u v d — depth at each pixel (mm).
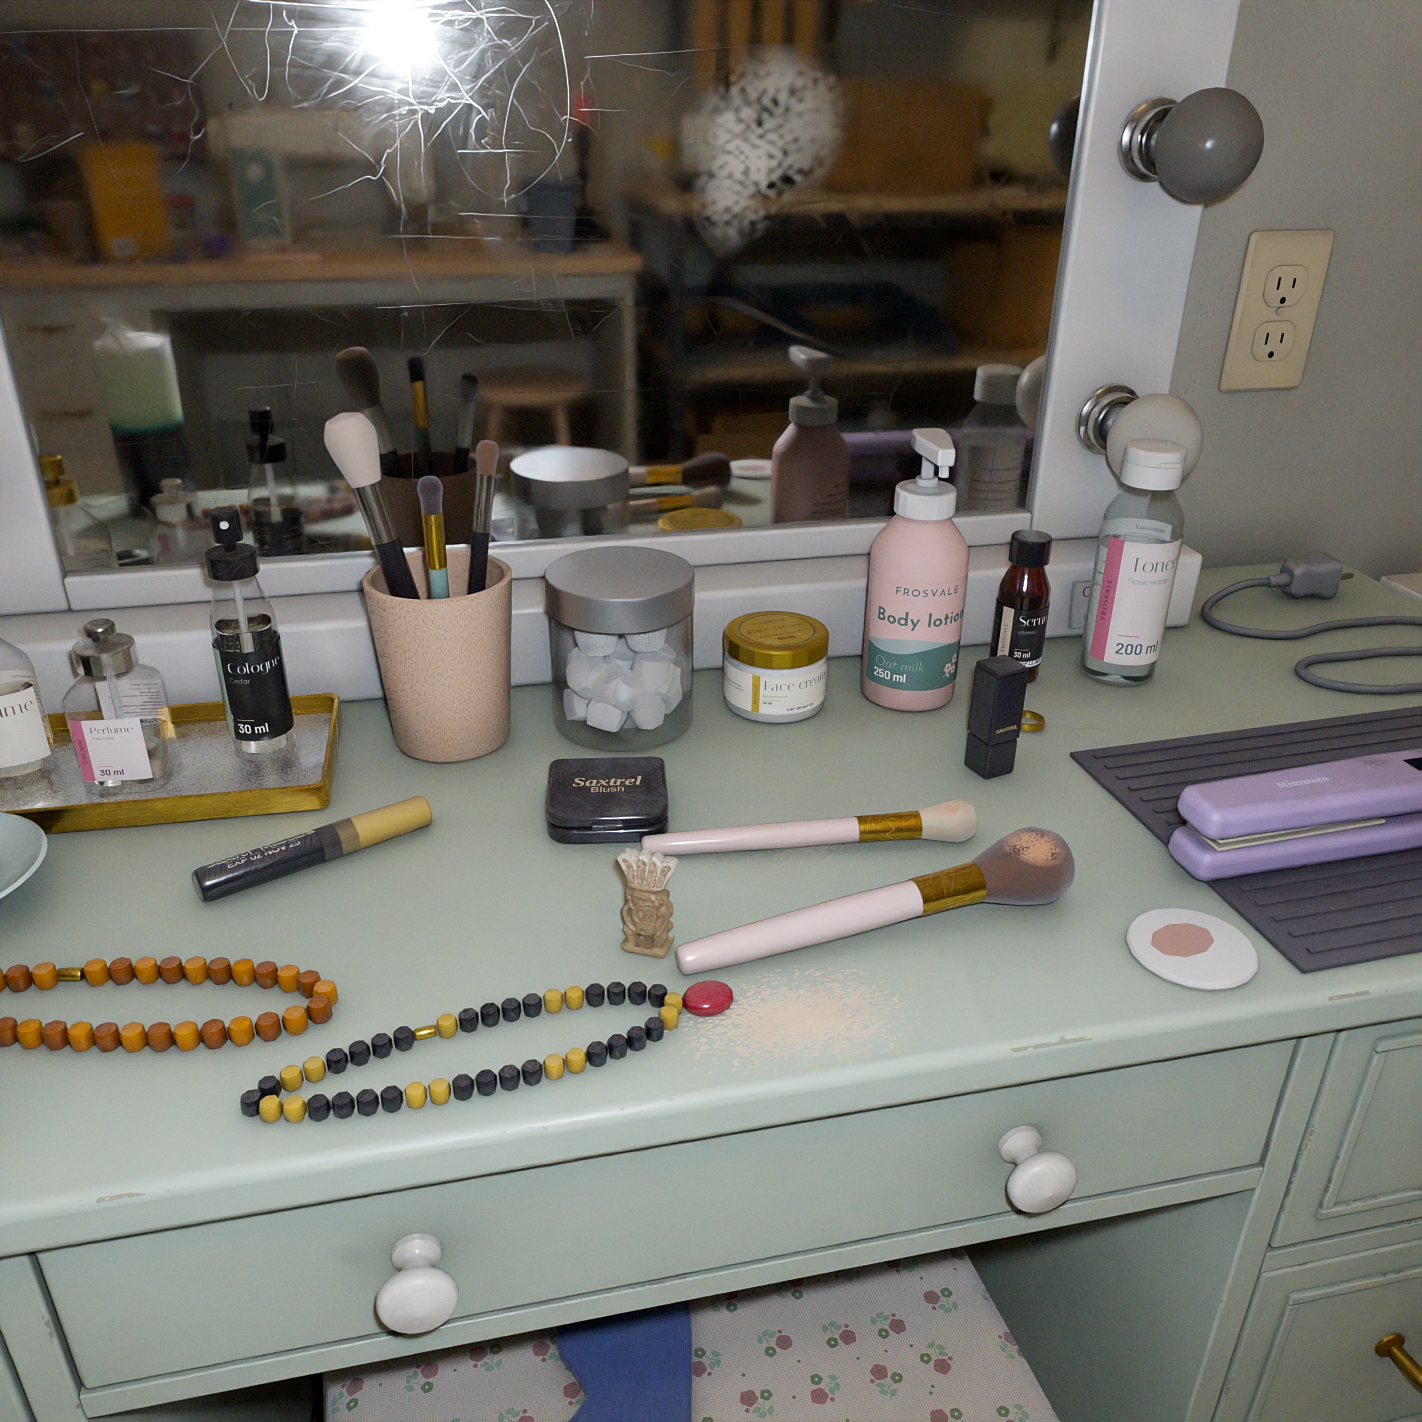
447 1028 493
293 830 630
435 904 576
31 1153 442
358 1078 477
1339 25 832
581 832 618
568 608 671
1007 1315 919
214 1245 467
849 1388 695
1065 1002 520
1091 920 571
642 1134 471
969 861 612
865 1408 685
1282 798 582
